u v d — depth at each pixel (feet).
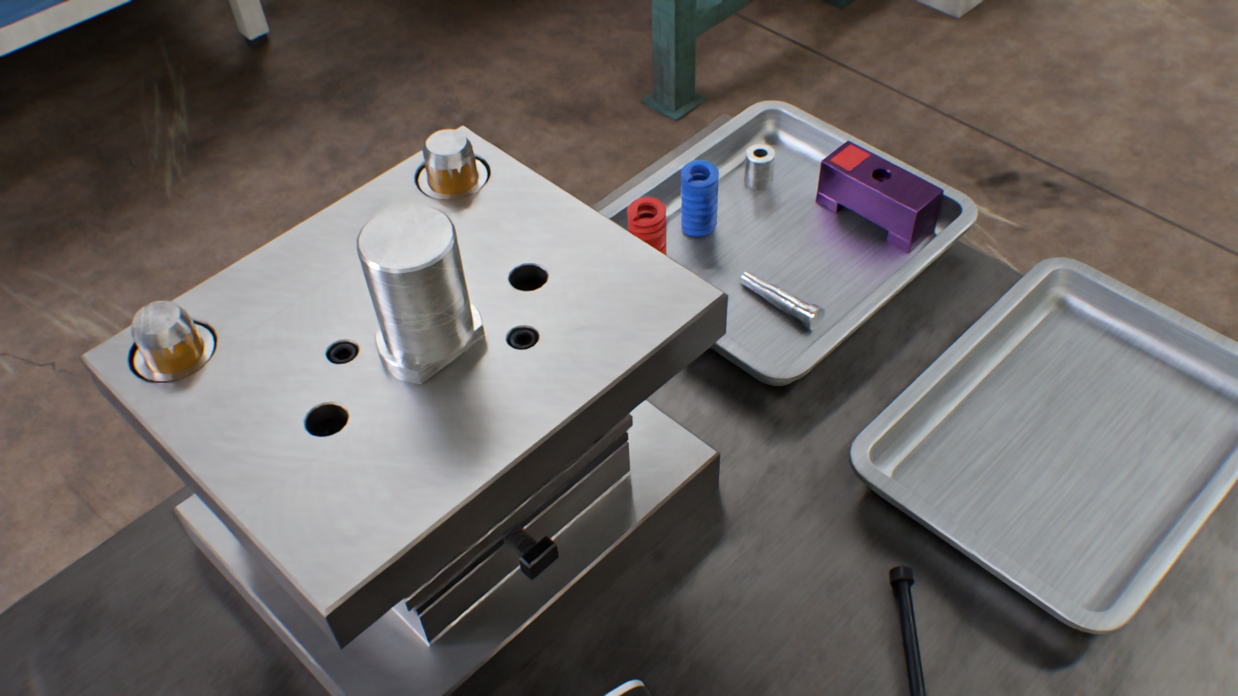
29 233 5.793
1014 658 1.482
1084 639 1.496
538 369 1.291
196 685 1.500
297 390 1.284
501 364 1.298
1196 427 1.701
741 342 1.846
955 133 6.050
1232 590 1.535
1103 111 6.127
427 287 1.183
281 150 6.166
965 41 6.604
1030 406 1.738
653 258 1.404
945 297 1.914
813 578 1.571
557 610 1.487
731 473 1.692
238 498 1.189
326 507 1.177
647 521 1.548
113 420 4.959
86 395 5.059
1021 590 1.478
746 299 1.910
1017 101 6.213
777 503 1.654
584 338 1.320
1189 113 6.089
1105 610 1.447
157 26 7.025
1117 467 1.658
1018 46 6.552
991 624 1.515
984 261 1.967
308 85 6.555
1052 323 1.849
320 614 1.110
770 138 2.183
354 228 1.460
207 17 7.072
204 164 6.111
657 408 1.664
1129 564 1.548
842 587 1.560
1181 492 1.623
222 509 1.189
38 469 4.797
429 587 1.347
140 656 1.530
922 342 1.849
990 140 6.001
